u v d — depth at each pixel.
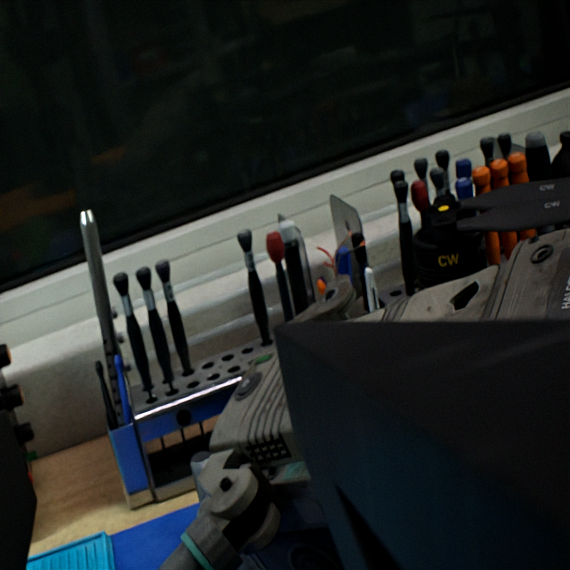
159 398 0.753
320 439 0.065
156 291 0.965
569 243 0.374
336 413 0.055
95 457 0.878
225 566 0.459
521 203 0.480
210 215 0.962
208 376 0.760
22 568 0.079
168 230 0.962
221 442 0.519
